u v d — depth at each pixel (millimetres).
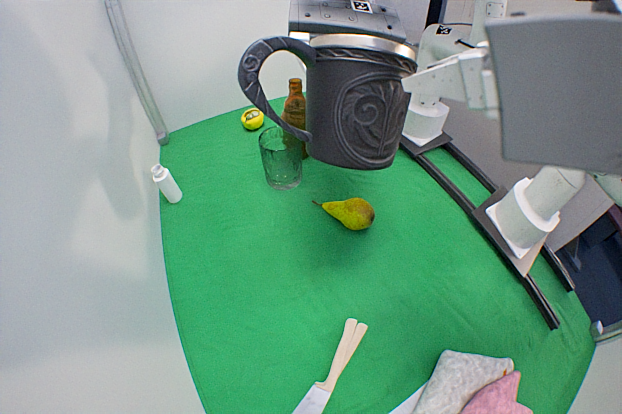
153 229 351
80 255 143
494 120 820
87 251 156
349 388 228
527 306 261
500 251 334
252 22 479
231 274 338
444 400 174
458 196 410
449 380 191
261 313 300
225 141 555
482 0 189
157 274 298
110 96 286
